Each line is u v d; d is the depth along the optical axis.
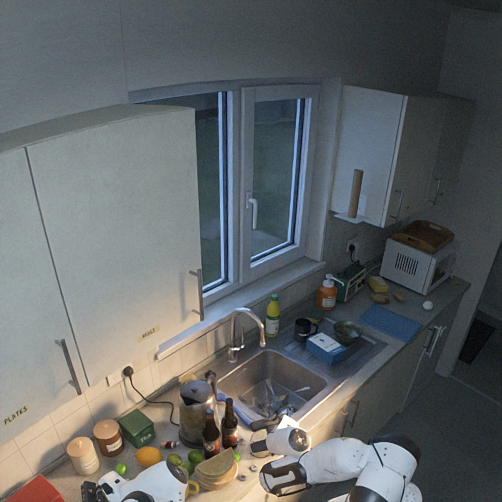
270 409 1.983
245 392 2.088
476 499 2.587
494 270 3.668
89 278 0.927
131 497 0.885
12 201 0.686
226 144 1.446
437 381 3.284
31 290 0.833
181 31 0.917
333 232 2.112
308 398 2.044
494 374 3.374
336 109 1.569
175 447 1.653
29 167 0.674
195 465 1.600
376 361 1.992
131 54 0.879
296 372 2.003
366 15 1.293
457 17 1.608
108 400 1.623
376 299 2.307
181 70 1.008
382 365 1.980
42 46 0.718
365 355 2.015
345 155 1.725
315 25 1.186
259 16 1.029
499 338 3.722
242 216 1.688
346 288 2.234
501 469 2.738
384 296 2.309
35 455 1.484
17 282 0.797
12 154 0.629
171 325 1.225
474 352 3.545
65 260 0.853
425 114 1.530
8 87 0.735
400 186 1.740
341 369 1.954
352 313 2.248
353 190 1.737
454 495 2.607
